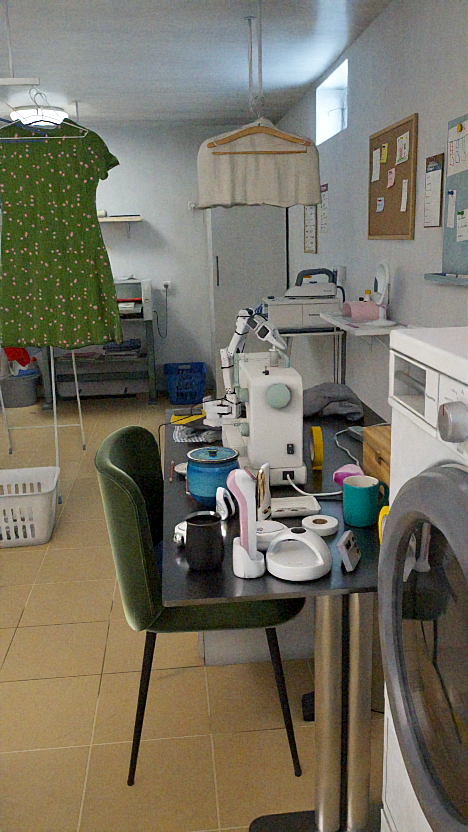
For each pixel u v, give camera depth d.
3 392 5.997
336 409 2.519
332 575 1.359
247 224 5.596
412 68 2.712
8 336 3.194
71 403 6.139
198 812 1.731
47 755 1.938
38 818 1.727
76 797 1.788
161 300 6.300
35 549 3.240
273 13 3.019
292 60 3.840
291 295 3.580
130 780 1.819
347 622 1.525
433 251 2.590
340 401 2.564
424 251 2.681
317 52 3.686
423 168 2.649
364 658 1.537
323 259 4.437
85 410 5.871
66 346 3.216
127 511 1.605
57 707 2.136
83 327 3.215
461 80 2.277
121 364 6.403
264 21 3.128
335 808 1.626
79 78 4.124
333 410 2.521
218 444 2.239
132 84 4.322
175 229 6.165
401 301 2.978
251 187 3.007
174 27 3.179
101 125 5.829
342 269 3.874
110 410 5.847
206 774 1.853
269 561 1.362
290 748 1.831
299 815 1.691
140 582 1.656
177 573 1.385
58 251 3.122
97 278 3.182
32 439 5.050
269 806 1.744
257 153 2.968
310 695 2.100
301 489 1.823
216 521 1.414
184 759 1.908
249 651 2.320
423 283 2.709
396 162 2.899
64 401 6.222
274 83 4.407
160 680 2.253
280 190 3.021
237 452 1.726
